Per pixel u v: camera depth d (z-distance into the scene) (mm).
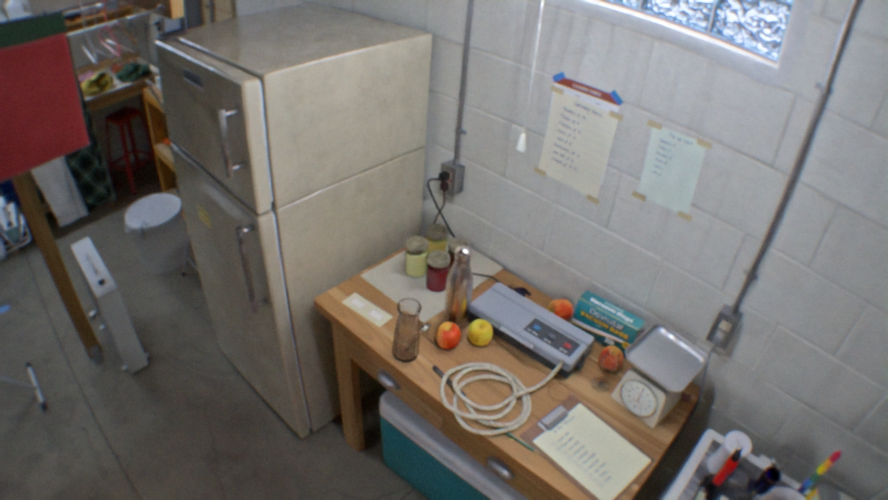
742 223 1295
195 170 1777
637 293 1632
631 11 1293
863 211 1034
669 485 1416
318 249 1789
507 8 1521
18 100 1059
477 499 1811
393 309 1766
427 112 1884
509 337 1661
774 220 1203
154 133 3339
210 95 1453
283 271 1725
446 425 1556
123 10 3246
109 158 3655
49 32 1285
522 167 1748
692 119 1282
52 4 2989
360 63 1549
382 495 2096
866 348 1133
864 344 1135
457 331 1620
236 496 1999
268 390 2251
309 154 1571
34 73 1063
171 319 2767
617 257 1632
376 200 1900
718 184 1303
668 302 1563
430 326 1704
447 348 1628
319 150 1594
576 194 1645
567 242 1747
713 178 1307
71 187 1857
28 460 1911
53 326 2585
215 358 2590
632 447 1379
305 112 1485
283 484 2082
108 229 3361
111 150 3924
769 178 1192
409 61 1696
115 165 4015
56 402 2190
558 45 1463
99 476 1932
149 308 2812
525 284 1916
